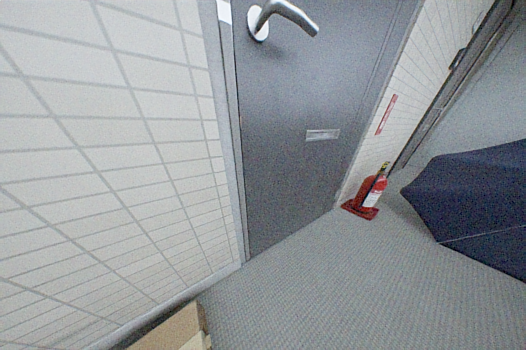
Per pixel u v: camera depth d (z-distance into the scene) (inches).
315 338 15.02
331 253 25.28
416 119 44.26
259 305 18.01
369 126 26.51
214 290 19.88
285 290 19.62
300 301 18.31
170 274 14.93
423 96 36.72
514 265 20.49
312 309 17.45
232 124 11.13
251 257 24.39
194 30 7.39
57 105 6.11
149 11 6.31
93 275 10.42
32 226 7.42
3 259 7.39
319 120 17.12
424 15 19.02
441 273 21.29
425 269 21.95
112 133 7.47
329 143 21.08
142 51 6.74
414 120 43.40
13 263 7.68
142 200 9.89
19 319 9.08
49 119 6.16
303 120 15.53
